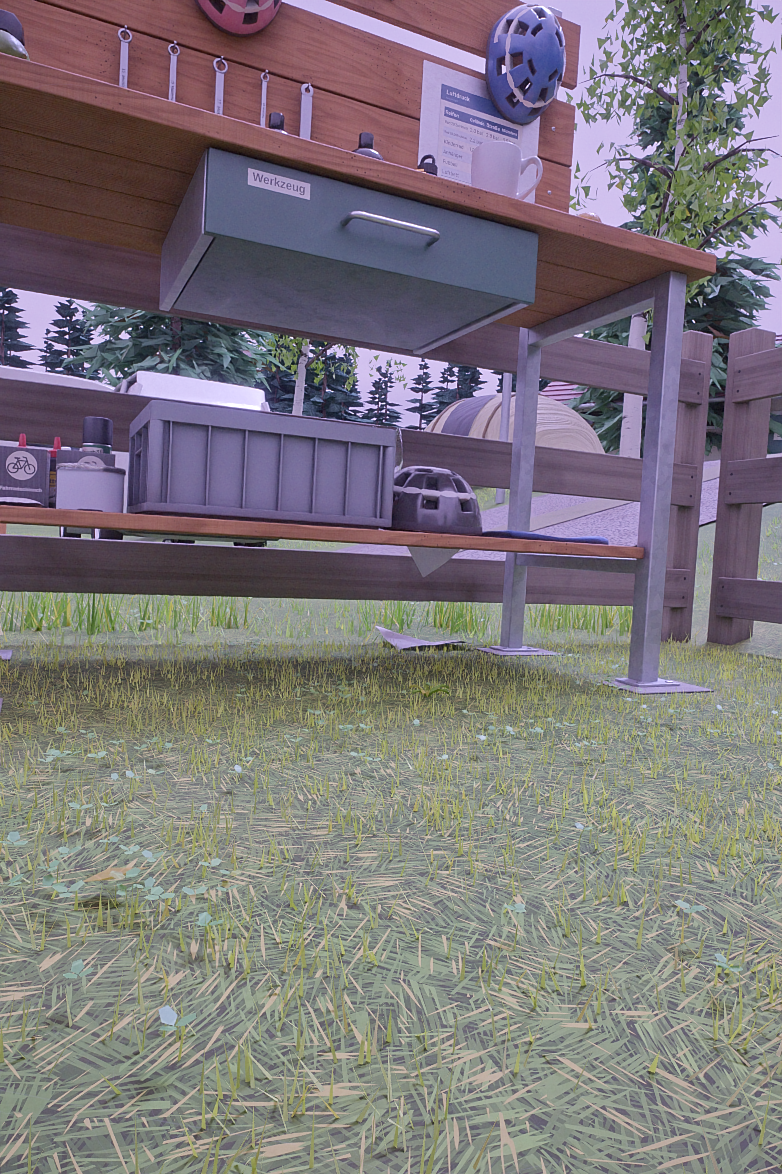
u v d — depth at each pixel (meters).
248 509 1.199
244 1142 0.299
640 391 2.146
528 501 1.851
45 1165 0.283
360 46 1.585
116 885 0.511
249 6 1.421
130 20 1.404
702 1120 0.325
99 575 1.595
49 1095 0.318
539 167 1.285
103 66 1.391
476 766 0.844
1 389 1.499
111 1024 0.367
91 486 1.178
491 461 1.963
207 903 0.493
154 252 1.466
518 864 0.583
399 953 0.445
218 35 1.469
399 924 0.480
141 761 0.794
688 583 2.267
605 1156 0.302
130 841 0.586
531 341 1.807
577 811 0.713
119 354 16.121
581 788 0.768
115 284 1.571
